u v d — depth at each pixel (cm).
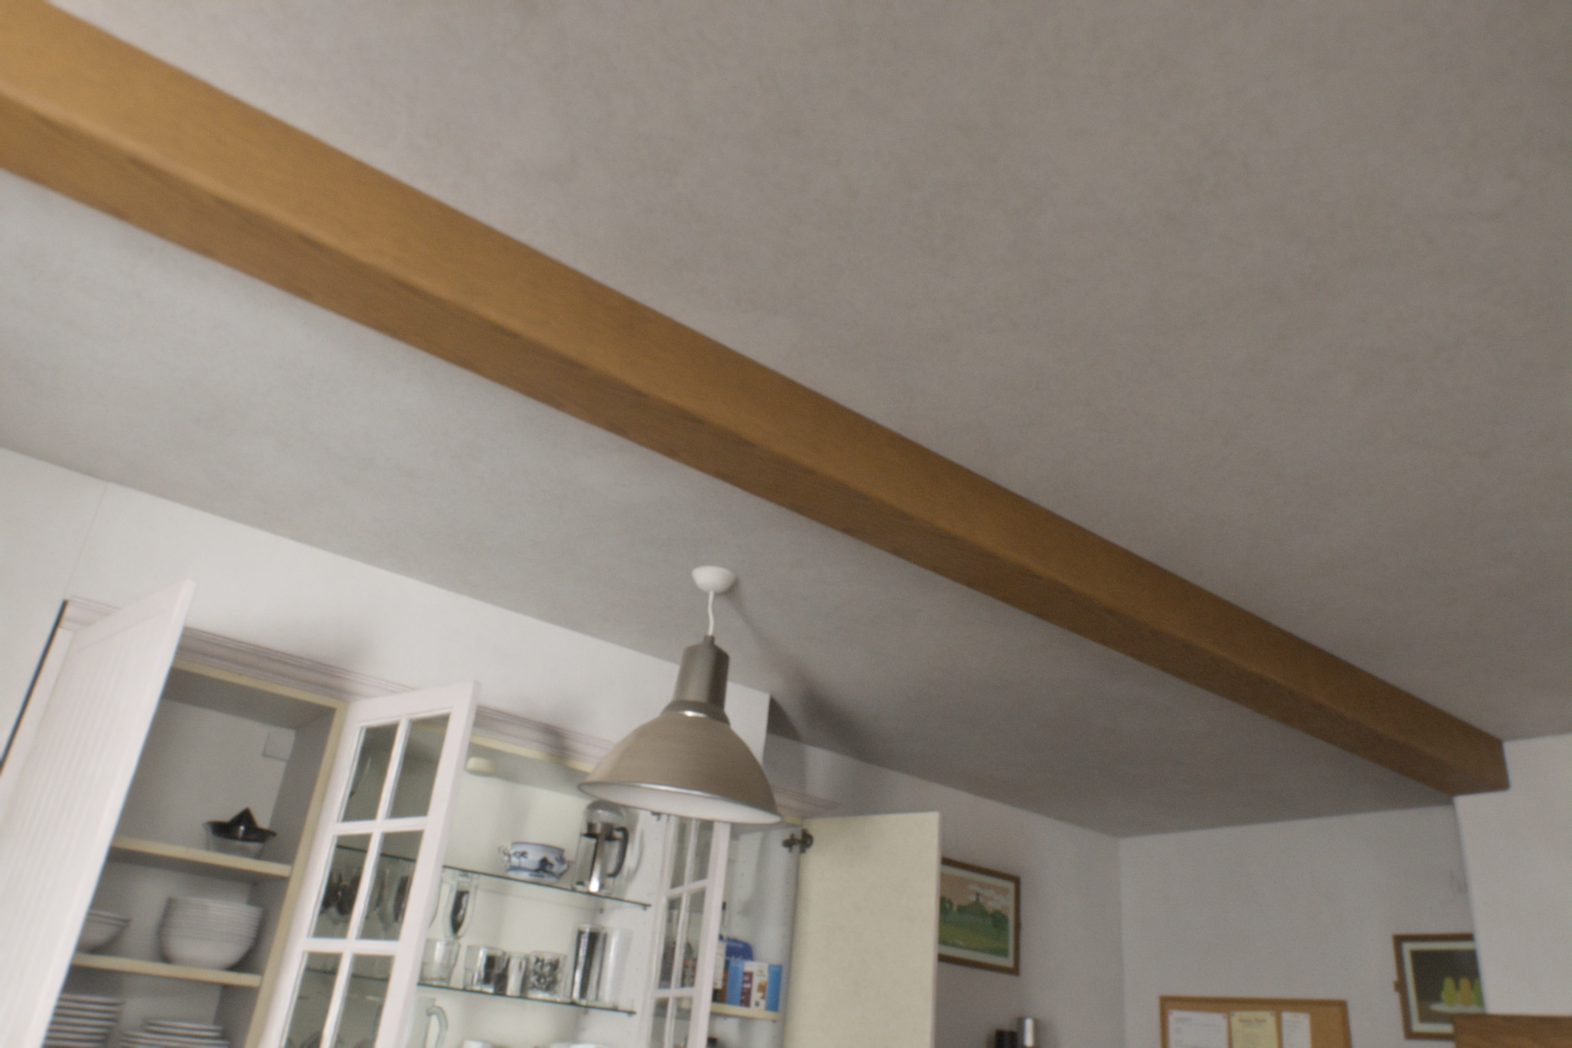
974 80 109.7
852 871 275.5
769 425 155.0
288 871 216.4
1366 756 253.0
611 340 142.7
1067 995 374.0
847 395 162.7
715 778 195.7
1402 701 245.2
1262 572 201.4
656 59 111.3
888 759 344.2
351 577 238.7
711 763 197.7
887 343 150.2
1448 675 236.8
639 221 133.2
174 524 220.6
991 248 131.3
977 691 277.2
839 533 204.3
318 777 223.4
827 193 125.8
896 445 169.6
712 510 201.0
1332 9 98.9
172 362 173.3
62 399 187.8
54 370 179.3
